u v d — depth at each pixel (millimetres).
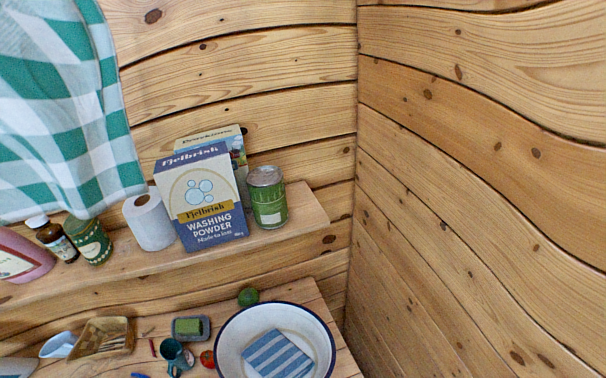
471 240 375
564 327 216
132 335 662
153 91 443
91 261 433
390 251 654
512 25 197
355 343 1156
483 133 307
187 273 728
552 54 175
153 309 761
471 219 368
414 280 568
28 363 581
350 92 607
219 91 501
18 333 604
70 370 575
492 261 330
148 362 608
